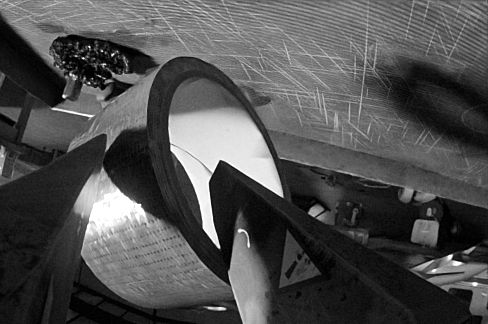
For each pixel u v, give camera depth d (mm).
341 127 359
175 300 107
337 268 60
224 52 252
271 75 275
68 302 61
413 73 209
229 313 17228
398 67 208
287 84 286
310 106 323
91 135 104
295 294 68
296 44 218
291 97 312
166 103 98
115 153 91
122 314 15504
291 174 5544
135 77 339
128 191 87
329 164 428
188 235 86
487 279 4317
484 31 135
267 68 264
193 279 93
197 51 258
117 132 93
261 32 212
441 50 170
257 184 92
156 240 87
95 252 99
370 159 433
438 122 272
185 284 95
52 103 418
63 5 203
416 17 151
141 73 325
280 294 72
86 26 236
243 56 252
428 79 209
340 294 58
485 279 4347
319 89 280
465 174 400
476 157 325
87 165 62
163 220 84
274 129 425
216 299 106
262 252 80
